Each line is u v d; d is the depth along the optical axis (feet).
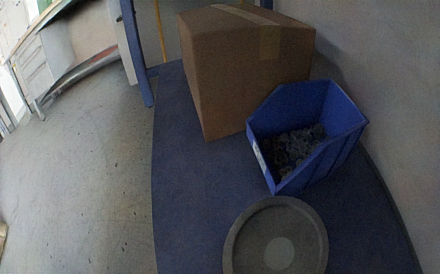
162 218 0.913
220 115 1.175
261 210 0.514
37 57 2.038
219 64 0.948
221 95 1.079
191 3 2.344
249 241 0.453
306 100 1.120
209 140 1.286
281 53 1.020
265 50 0.959
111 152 2.089
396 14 0.419
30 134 2.811
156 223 0.889
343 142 0.766
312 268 0.345
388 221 0.568
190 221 0.902
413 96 0.468
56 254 0.891
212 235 0.839
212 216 0.918
